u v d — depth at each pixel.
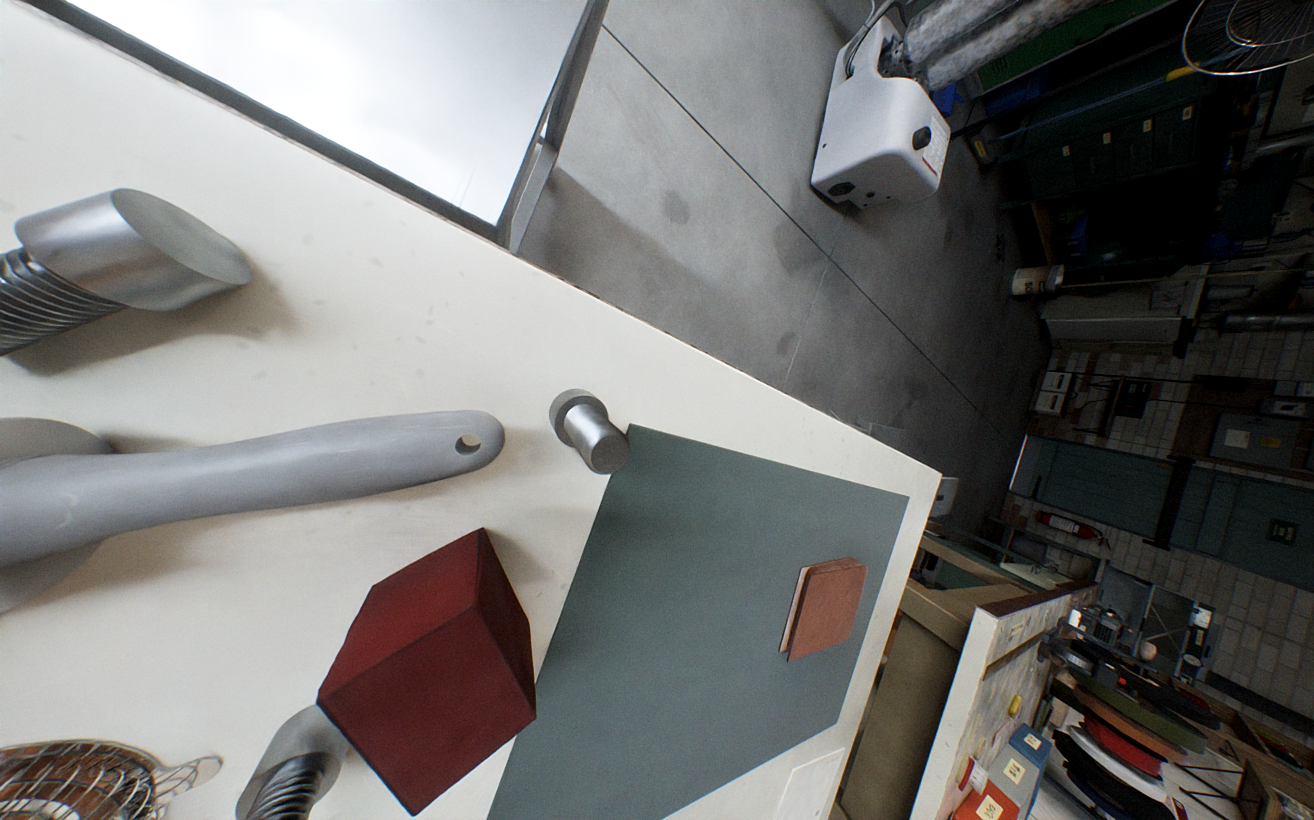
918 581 1.135
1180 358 3.290
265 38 0.160
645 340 0.190
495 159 0.216
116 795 0.110
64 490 0.077
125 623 0.106
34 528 0.074
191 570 0.112
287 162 0.109
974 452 3.069
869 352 1.820
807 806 0.405
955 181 2.042
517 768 0.185
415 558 0.146
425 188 0.200
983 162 2.134
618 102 0.918
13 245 0.087
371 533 0.137
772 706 0.320
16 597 0.078
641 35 0.923
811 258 1.445
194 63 0.151
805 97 1.281
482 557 0.138
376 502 0.136
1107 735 0.782
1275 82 1.736
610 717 0.215
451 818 0.173
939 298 2.177
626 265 1.003
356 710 0.100
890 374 1.985
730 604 0.262
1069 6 0.922
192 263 0.088
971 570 1.128
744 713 0.296
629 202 0.978
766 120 1.199
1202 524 2.914
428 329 0.136
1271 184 2.145
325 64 0.171
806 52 1.249
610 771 0.222
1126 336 3.277
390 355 0.131
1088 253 2.819
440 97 0.197
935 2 1.037
